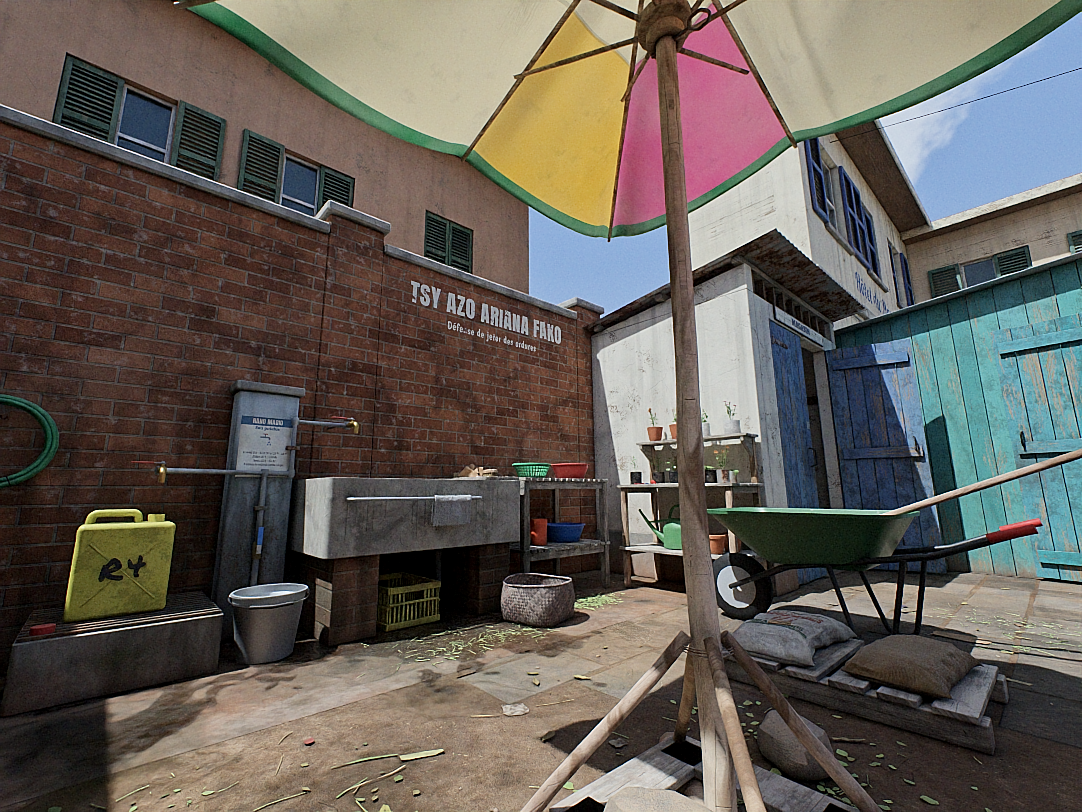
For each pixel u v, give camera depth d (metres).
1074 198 7.828
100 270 2.185
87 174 2.202
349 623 2.149
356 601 2.183
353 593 2.179
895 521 1.936
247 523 2.288
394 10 1.331
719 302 3.579
